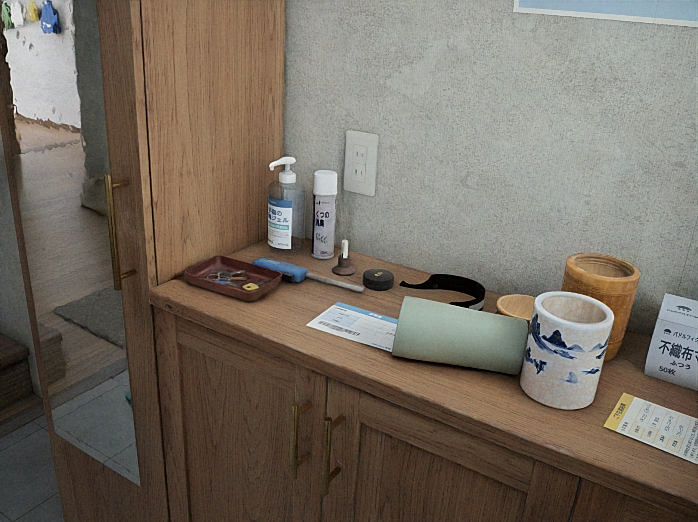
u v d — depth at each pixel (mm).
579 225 1040
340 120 1227
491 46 1029
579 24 948
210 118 1111
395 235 1239
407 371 888
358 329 991
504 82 1036
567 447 750
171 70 1010
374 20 1126
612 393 861
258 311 1029
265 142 1257
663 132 930
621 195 990
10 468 1912
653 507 711
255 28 1150
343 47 1176
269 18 1174
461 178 1129
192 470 1203
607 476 722
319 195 1195
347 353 924
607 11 920
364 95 1183
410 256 1235
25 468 1917
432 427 849
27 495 1815
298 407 923
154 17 955
